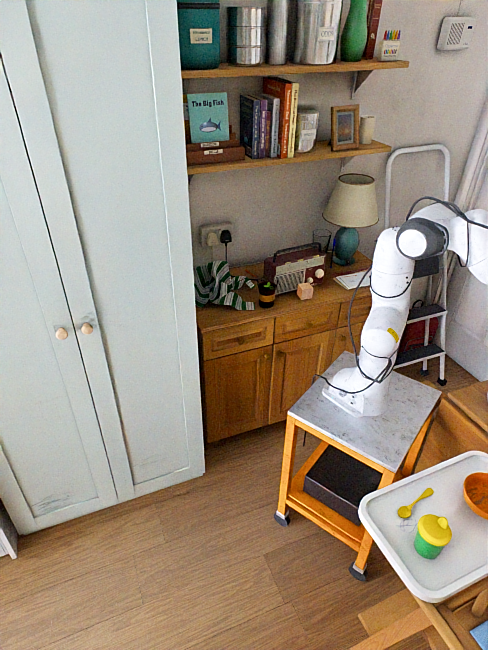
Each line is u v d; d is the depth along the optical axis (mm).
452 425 1493
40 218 1153
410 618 1082
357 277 2022
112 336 1441
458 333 2714
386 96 1943
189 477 1994
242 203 1963
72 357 1419
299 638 1573
